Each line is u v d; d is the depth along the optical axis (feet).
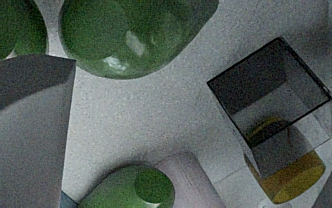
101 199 1.315
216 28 1.122
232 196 2.112
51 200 0.342
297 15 1.238
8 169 0.250
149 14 0.701
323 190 0.274
